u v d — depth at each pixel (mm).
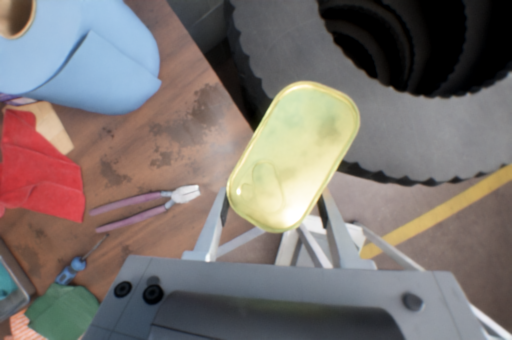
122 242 525
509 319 1159
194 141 451
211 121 438
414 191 1174
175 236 496
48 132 510
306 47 373
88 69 275
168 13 417
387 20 703
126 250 527
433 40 645
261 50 387
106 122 481
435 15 627
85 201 526
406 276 81
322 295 83
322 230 1172
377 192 1217
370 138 371
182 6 682
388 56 871
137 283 102
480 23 440
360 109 371
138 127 469
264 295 88
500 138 324
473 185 1099
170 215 489
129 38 325
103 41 262
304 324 62
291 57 376
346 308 67
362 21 866
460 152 343
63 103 337
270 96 403
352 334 57
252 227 458
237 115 426
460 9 478
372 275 85
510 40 424
